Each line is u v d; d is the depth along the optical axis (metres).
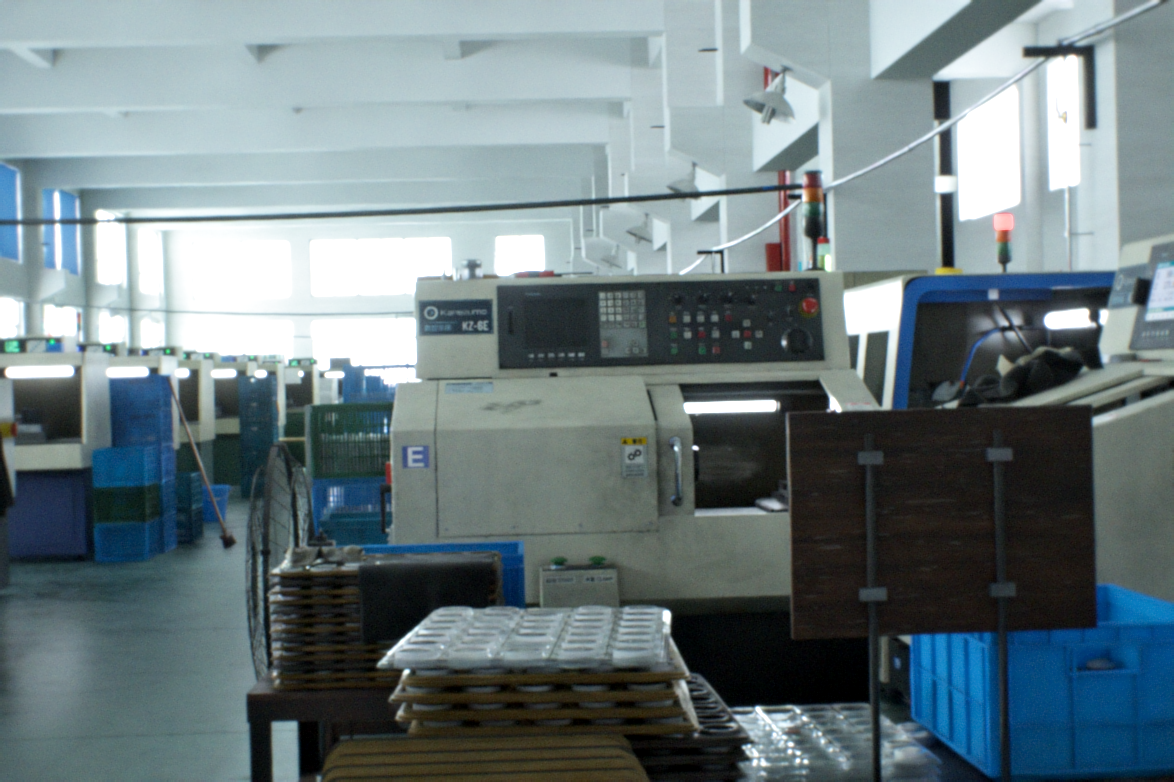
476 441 4.112
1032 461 2.314
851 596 2.301
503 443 4.115
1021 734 2.338
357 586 3.249
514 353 4.530
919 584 2.306
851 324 6.251
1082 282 5.543
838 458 2.298
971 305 6.566
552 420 4.159
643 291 4.582
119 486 12.304
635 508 4.130
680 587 4.137
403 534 4.107
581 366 4.531
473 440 4.112
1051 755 2.341
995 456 2.297
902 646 6.101
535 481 4.119
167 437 13.076
